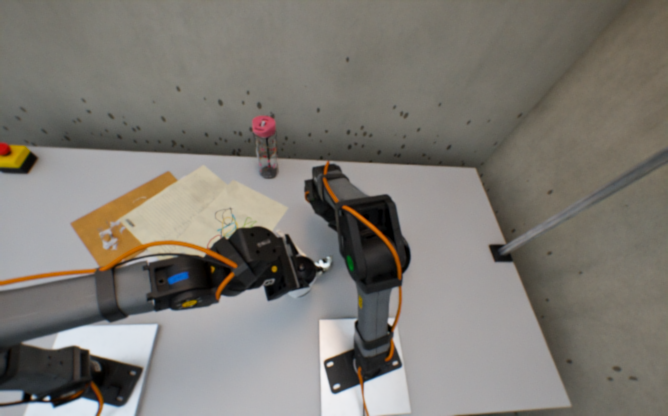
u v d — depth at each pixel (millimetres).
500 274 881
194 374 646
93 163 905
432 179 1053
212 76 860
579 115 824
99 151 931
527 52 818
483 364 736
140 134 1055
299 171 993
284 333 715
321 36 766
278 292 498
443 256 889
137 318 691
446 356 735
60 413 570
